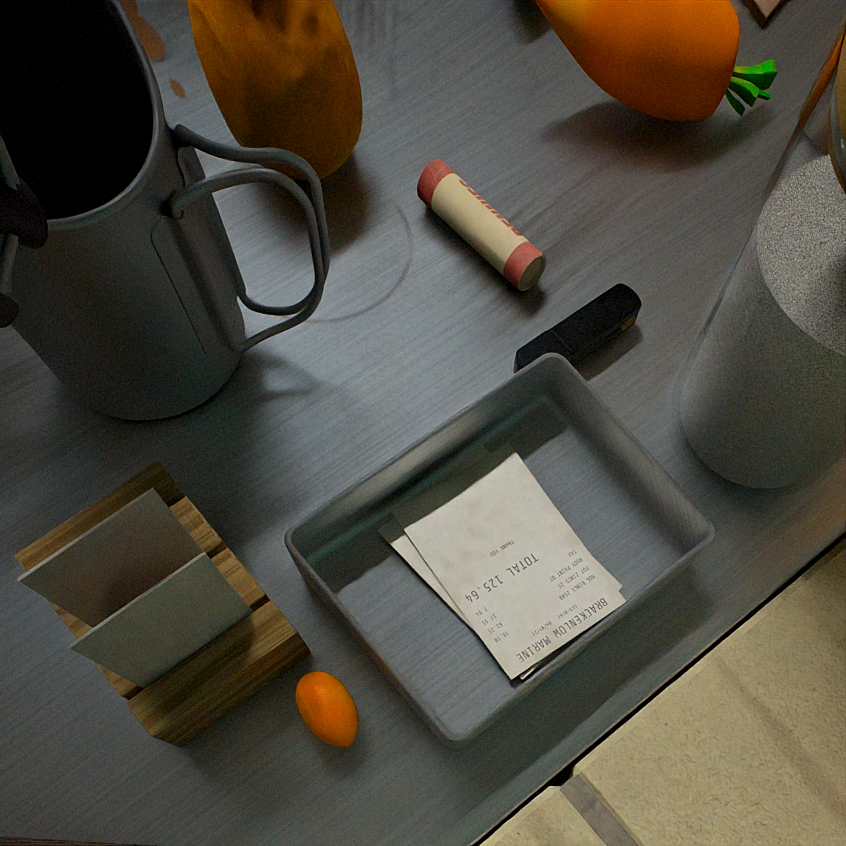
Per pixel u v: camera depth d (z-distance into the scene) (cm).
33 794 30.6
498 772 33.1
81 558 24.3
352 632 31.7
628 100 38.8
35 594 32.2
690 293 39.1
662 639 35.2
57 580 24.4
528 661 33.4
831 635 36.3
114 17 25.3
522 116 40.0
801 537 37.1
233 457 34.4
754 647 35.7
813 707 35.5
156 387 31.8
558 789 33.4
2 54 28.9
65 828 30.5
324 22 32.2
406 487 34.4
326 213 37.4
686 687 34.9
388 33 39.8
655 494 34.5
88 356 29.2
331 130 33.9
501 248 35.9
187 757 31.7
